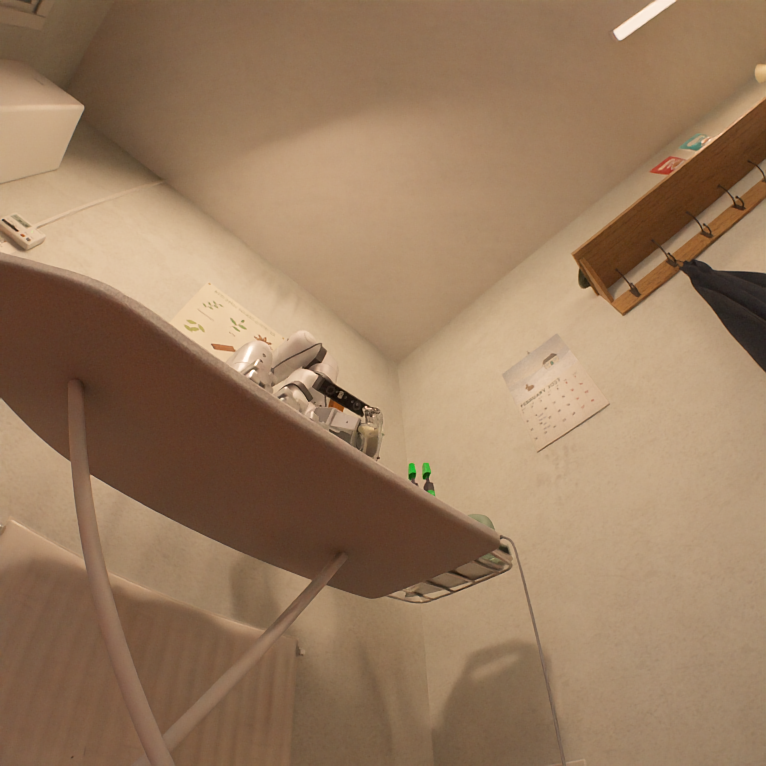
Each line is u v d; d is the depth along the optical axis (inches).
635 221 45.15
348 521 22.74
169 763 8.18
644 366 40.68
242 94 52.86
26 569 15.92
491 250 74.67
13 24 24.04
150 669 18.14
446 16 45.11
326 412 26.49
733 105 45.02
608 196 64.43
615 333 47.09
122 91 48.45
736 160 36.73
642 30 42.31
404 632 40.60
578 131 57.57
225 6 41.59
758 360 27.09
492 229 71.73
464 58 50.15
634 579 28.49
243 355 27.31
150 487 20.65
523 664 31.13
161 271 47.13
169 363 14.93
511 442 51.73
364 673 32.74
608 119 55.24
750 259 33.34
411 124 58.44
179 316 45.14
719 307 32.67
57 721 11.77
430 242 73.62
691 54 43.22
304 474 19.69
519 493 45.63
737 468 25.86
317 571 27.64
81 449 13.49
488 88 53.62
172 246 52.28
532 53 48.59
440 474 59.07
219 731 18.16
